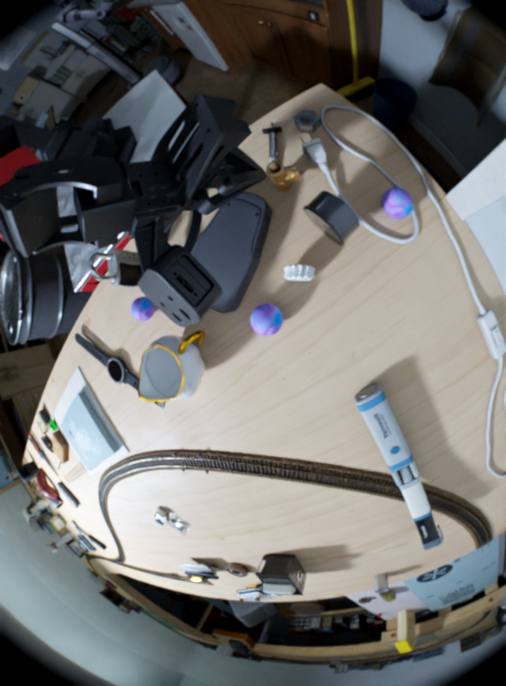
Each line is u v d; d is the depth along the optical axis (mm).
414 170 204
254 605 970
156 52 1232
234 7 417
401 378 250
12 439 1188
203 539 406
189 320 153
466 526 228
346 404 275
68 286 1198
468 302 211
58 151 276
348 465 285
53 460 617
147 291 152
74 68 977
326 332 270
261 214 242
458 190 166
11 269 934
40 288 994
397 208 197
